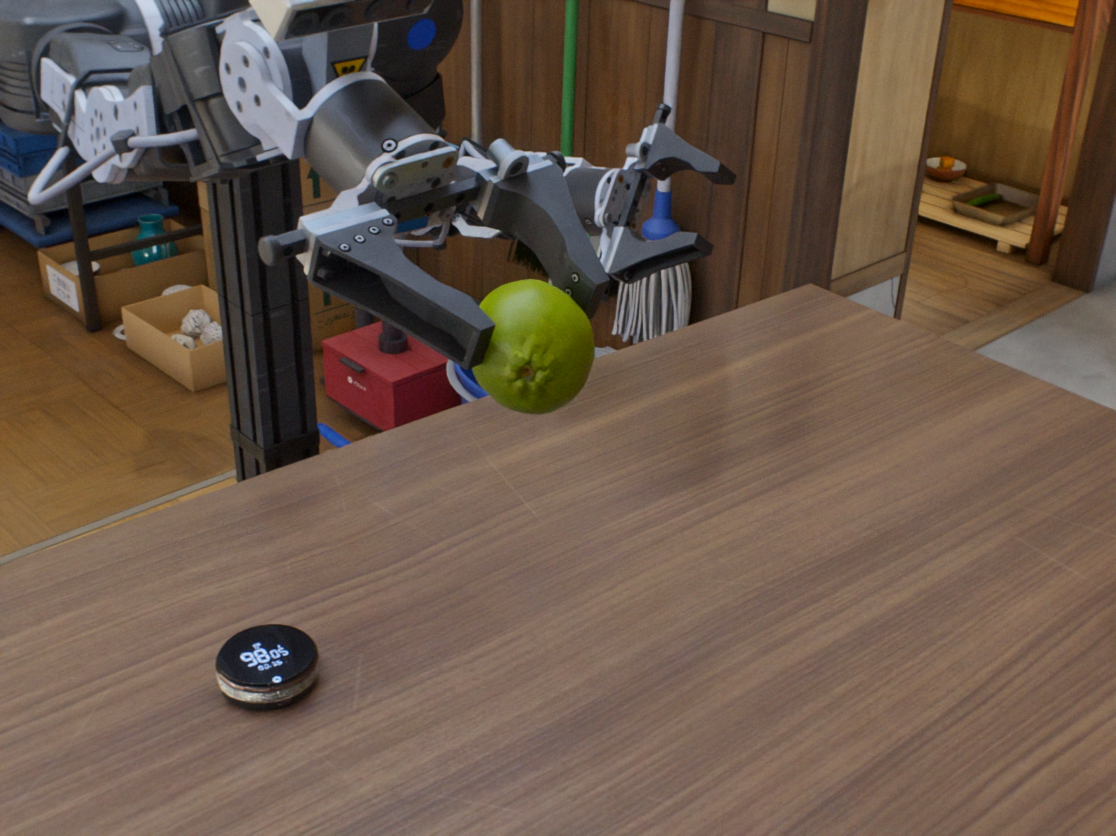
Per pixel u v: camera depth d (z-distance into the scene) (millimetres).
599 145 2652
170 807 823
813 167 2294
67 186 788
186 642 964
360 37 644
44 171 867
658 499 1153
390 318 598
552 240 646
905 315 3527
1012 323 3490
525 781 852
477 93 2806
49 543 2494
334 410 2979
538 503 1142
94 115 838
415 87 1228
